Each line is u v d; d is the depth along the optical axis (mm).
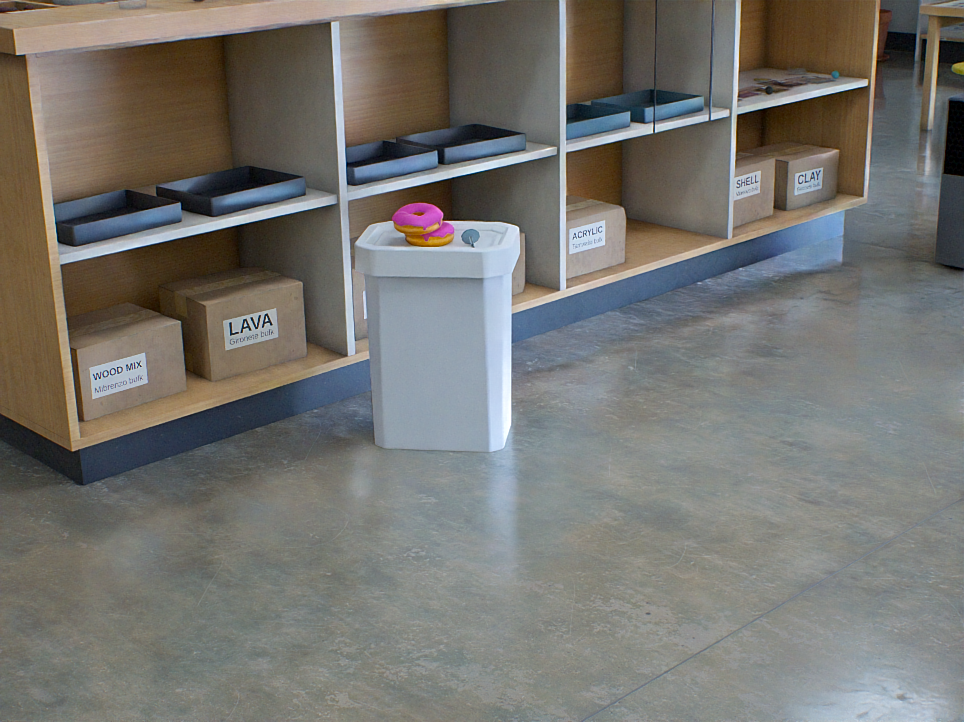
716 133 4114
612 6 4209
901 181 5346
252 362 3212
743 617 2418
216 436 3158
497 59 3699
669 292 4119
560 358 3621
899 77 7541
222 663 2313
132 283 3329
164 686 2253
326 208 3224
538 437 3152
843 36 4528
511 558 2629
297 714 2175
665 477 2945
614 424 3213
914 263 4346
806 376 3471
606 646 2340
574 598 2488
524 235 3687
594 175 4317
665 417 3245
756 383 3433
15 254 2836
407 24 3708
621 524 2750
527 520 2773
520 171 3735
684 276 4157
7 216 2821
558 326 3837
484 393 3036
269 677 2272
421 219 2978
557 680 2249
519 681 2248
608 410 3291
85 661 2326
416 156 3365
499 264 2939
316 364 3251
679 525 2741
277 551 2672
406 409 3071
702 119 3991
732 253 4290
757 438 3124
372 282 2994
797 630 2376
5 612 2479
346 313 3265
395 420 3083
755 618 2414
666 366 3553
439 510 2821
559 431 3181
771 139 4808
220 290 3199
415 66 3757
